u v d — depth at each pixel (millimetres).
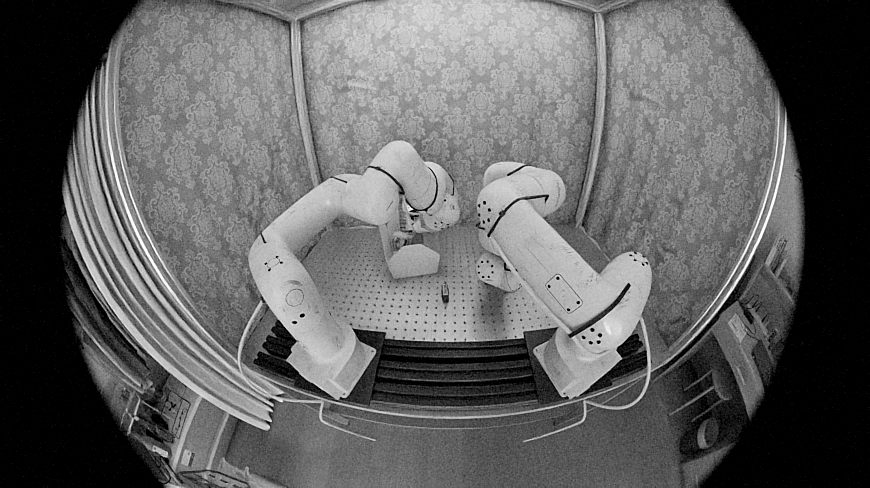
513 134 729
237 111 399
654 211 422
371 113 713
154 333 271
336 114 720
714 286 194
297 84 613
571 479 410
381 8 496
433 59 599
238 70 349
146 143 141
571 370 266
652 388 652
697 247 266
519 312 529
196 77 219
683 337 240
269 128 552
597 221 748
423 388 340
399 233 736
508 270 429
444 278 664
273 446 571
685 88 209
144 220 152
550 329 419
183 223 274
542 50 547
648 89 348
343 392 316
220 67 285
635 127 454
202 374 442
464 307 561
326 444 680
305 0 784
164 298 348
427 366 382
